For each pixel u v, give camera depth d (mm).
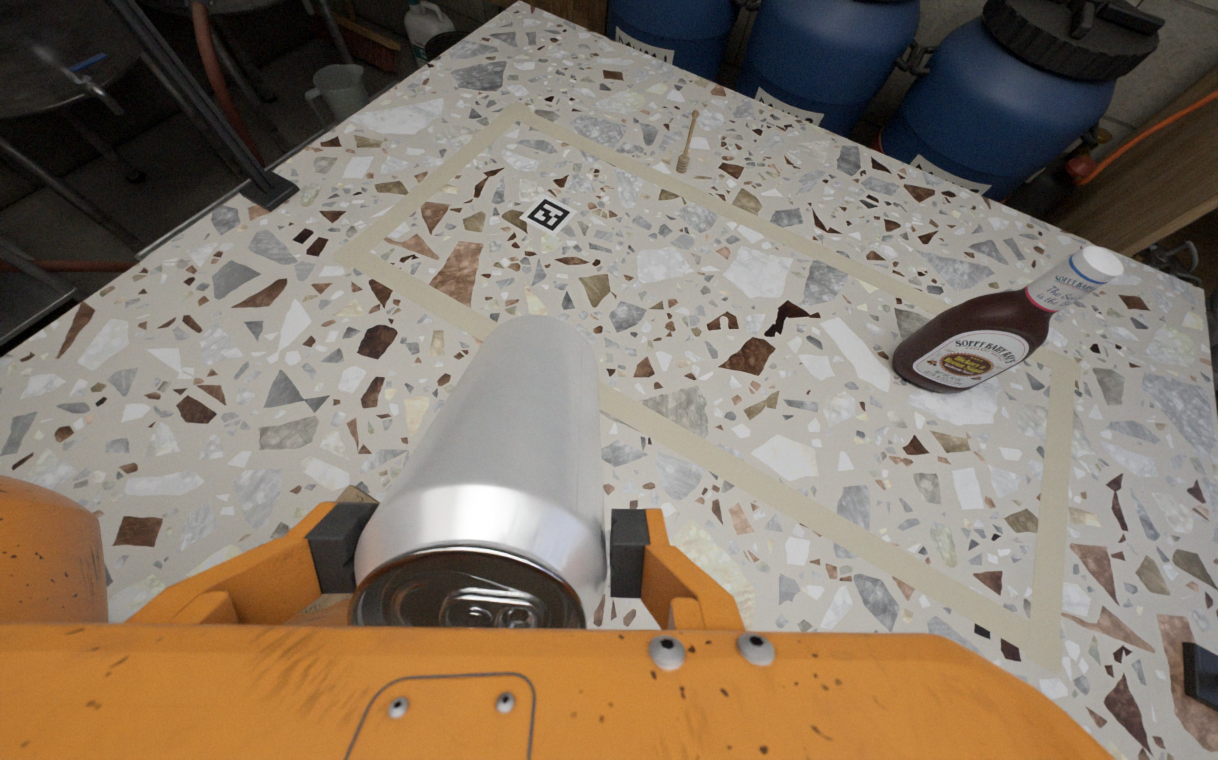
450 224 673
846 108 1085
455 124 774
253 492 483
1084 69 819
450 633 70
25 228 1478
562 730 57
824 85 1025
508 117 794
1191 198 844
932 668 67
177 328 560
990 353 521
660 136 808
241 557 94
